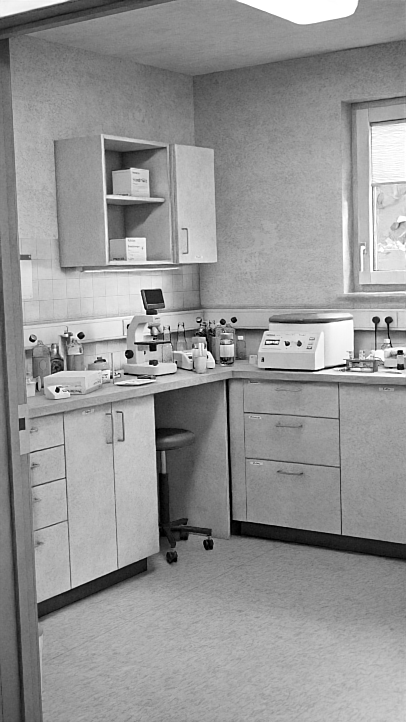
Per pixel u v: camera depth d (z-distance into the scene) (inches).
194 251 206.29
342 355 198.37
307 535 198.08
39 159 187.16
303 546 197.21
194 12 171.23
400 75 198.88
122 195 197.68
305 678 134.29
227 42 194.85
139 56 204.98
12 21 84.00
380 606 161.42
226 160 224.42
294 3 154.69
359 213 211.10
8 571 91.77
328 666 138.05
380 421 183.06
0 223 89.01
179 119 223.75
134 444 175.63
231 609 162.27
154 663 141.08
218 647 146.23
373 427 184.00
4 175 89.25
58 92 190.93
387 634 149.20
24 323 184.71
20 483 92.01
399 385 180.19
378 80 201.66
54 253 190.86
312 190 212.69
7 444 91.20
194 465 206.68
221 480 203.09
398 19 180.95
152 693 131.12
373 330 207.40
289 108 213.94
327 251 212.06
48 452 157.46
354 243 213.40
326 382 188.73
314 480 192.34
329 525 191.41
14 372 90.97
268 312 219.15
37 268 187.14
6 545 91.46
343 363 199.36
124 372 198.47
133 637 151.32
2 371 90.42
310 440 191.98
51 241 190.08
